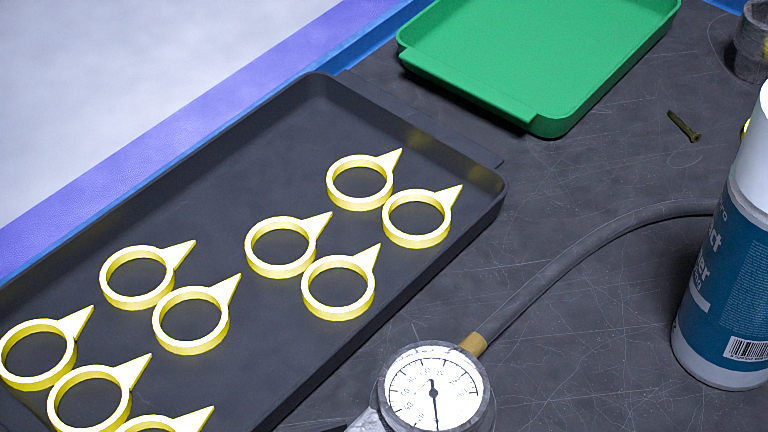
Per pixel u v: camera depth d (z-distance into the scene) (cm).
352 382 60.1
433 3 80.9
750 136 48.6
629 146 74.0
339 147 73.2
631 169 72.4
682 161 72.9
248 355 60.9
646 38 77.9
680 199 69.0
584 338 62.3
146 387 59.3
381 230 67.8
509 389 59.8
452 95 77.8
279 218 67.3
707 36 82.9
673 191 70.9
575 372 60.6
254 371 60.1
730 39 82.6
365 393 59.6
